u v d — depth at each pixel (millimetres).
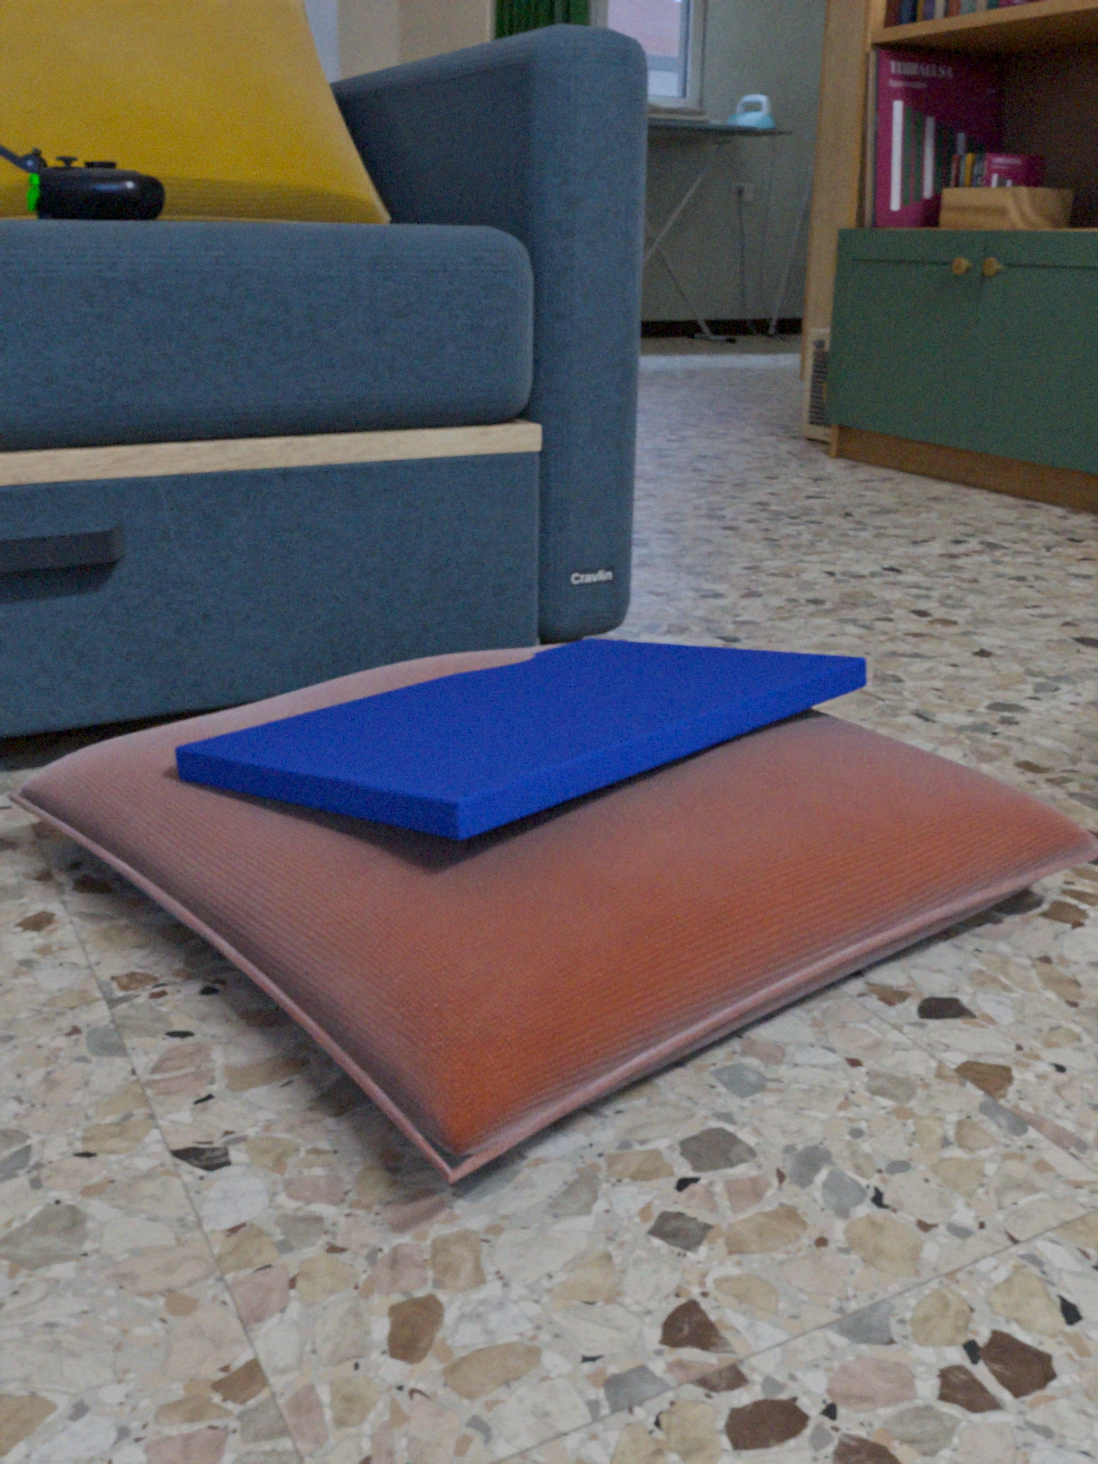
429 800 707
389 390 1150
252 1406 535
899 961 872
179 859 826
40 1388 541
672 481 2563
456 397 1182
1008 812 880
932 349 2543
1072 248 2229
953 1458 516
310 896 735
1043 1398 543
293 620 1177
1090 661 1501
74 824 920
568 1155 684
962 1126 710
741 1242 626
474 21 4696
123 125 1273
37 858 998
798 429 3235
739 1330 576
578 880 724
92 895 944
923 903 818
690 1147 692
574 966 674
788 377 4499
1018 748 1241
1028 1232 635
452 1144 600
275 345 1095
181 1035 782
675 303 6170
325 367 1119
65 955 866
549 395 1255
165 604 1122
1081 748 1243
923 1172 675
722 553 1987
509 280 1169
